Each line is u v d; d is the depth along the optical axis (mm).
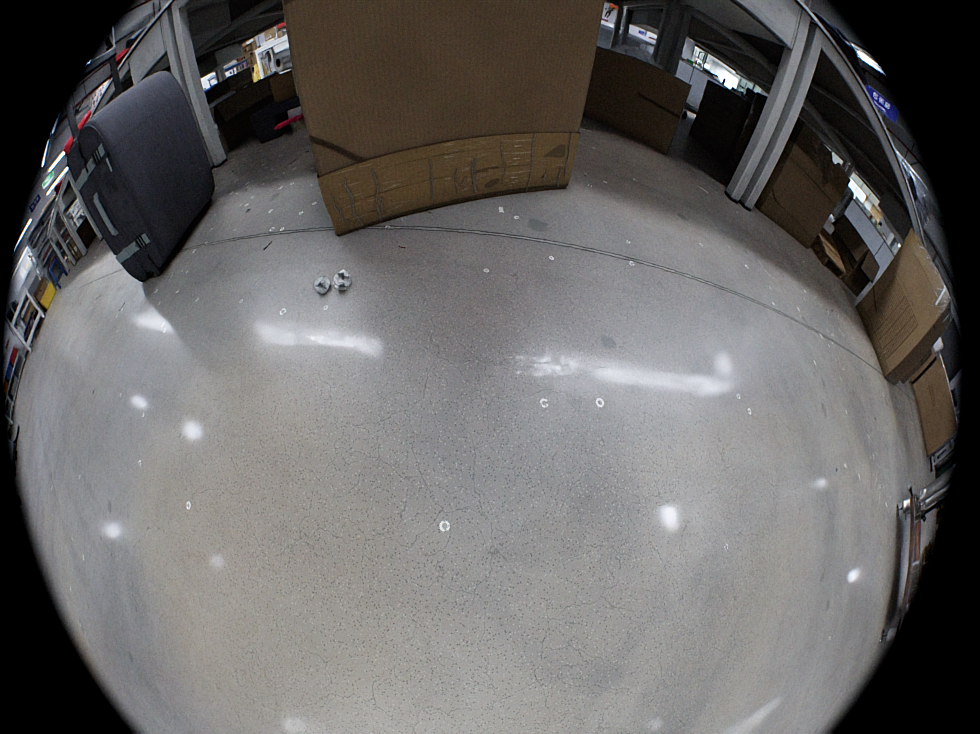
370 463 277
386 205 442
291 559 219
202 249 456
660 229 526
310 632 186
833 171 402
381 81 277
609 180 616
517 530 254
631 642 195
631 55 669
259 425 283
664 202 602
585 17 254
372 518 251
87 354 285
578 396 325
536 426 306
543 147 459
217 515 223
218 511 225
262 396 301
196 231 502
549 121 417
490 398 319
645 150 821
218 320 355
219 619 162
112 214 213
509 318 374
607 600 219
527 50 298
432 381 325
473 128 391
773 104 376
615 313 391
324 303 374
